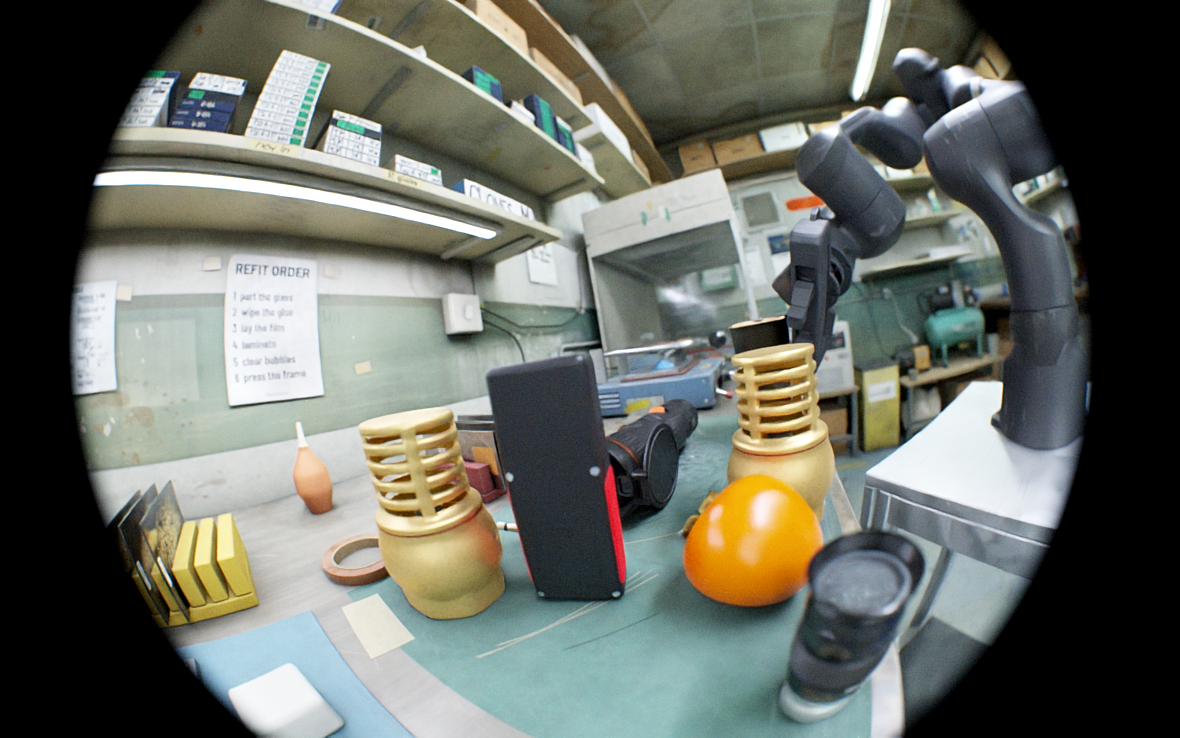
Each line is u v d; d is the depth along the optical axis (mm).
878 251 308
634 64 1500
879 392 1398
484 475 329
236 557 101
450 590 138
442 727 57
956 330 1129
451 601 140
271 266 352
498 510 306
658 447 262
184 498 159
